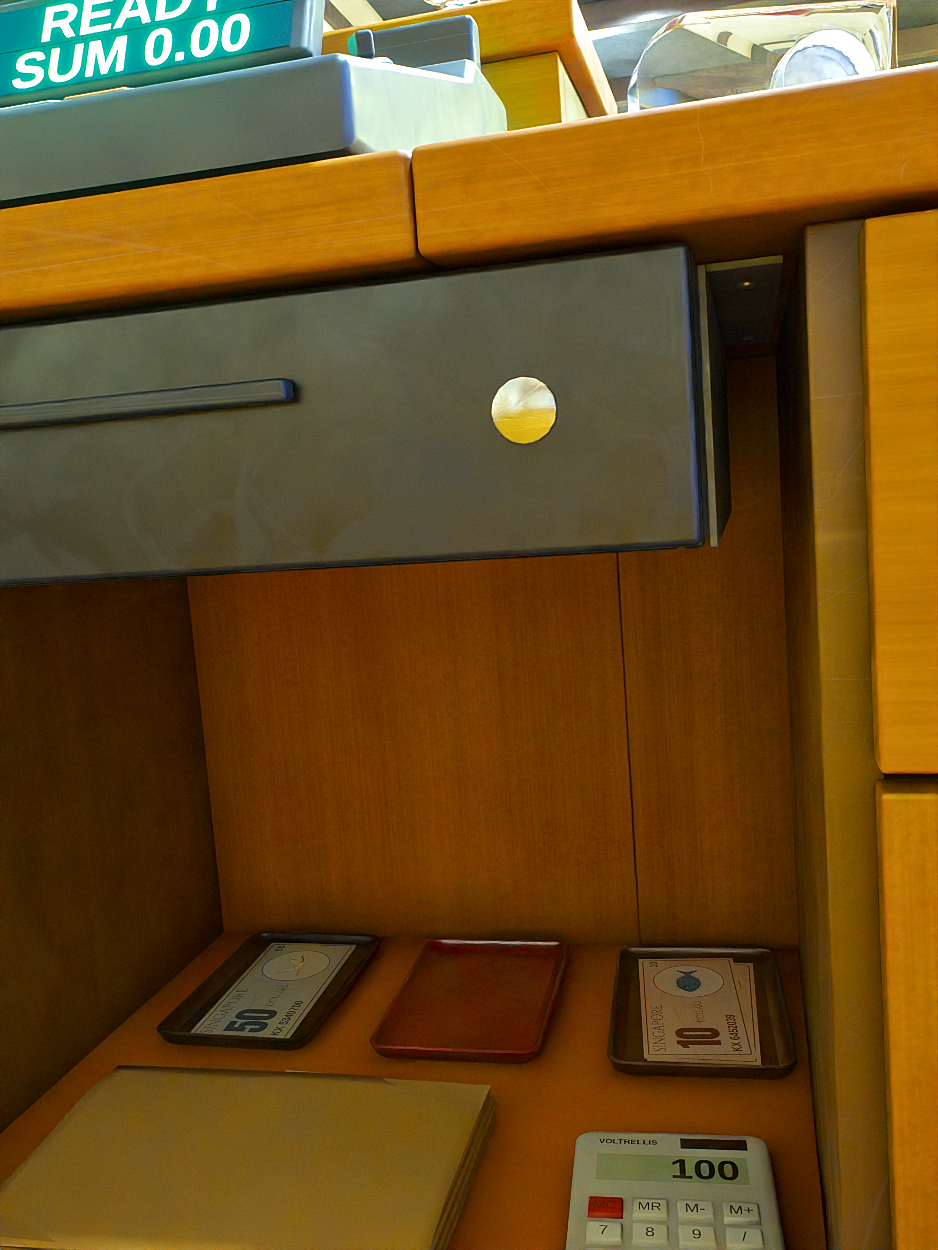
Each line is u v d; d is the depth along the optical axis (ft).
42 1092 2.369
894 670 1.125
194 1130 2.044
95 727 2.604
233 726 3.079
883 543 1.111
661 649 2.755
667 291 1.145
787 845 2.745
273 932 3.035
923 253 1.066
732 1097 2.159
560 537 1.207
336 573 2.940
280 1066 2.402
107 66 1.982
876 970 1.233
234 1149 1.976
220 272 1.225
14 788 2.317
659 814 2.814
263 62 1.905
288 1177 1.879
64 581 1.377
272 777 3.071
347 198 1.177
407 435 1.234
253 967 2.869
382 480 1.249
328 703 2.998
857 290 1.142
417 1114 2.046
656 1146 1.918
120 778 2.696
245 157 1.226
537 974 2.717
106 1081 2.240
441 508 1.236
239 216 1.210
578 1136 2.070
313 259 1.196
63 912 2.460
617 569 2.756
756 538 2.661
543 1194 1.913
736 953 2.722
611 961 2.788
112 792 2.661
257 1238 1.741
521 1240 1.804
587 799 2.855
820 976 1.536
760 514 2.651
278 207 1.197
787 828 2.739
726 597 2.698
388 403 1.235
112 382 1.314
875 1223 1.274
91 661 2.599
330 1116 2.058
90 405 1.293
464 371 1.208
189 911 2.989
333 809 3.038
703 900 2.816
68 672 2.512
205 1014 2.642
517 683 2.859
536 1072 2.300
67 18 2.039
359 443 1.249
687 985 2.585
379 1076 2.331
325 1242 1.718
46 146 1.281
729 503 2.069
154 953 2.813
